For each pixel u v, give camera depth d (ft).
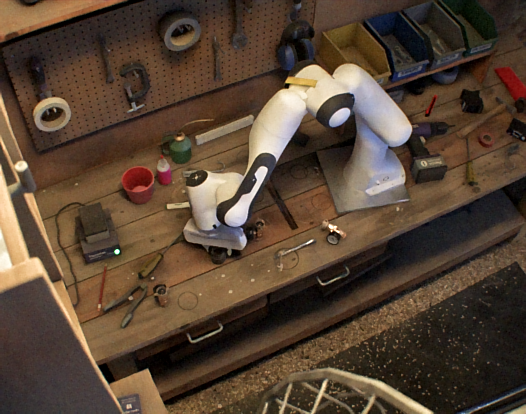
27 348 1.828
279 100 5.521
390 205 7.289
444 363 9.323
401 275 9.248
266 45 7.010
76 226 6.993
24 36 5.492
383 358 9.352
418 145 7.556
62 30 5.564
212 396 8.971
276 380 9.137
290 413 8.859
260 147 5.678
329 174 7.442
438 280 10.106
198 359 8.455
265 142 5.666
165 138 7.276
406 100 8.199
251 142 5.753
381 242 7.127
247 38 6.785
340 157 7.585
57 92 6.124
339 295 9.045
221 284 6.675
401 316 9.749
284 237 7.010
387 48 7.227
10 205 1.737
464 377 9.203
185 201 7.235
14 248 1.658
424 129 7.693
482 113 8.141
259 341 8.628
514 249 10.468
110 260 6.780
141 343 6.293
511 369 9.277
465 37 7.576
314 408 1.618
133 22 5.891
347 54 7.668
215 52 6.650
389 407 8.937
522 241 10.559
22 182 1.825
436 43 7.843
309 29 6.917
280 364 9.271
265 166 5.701
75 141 6.903
